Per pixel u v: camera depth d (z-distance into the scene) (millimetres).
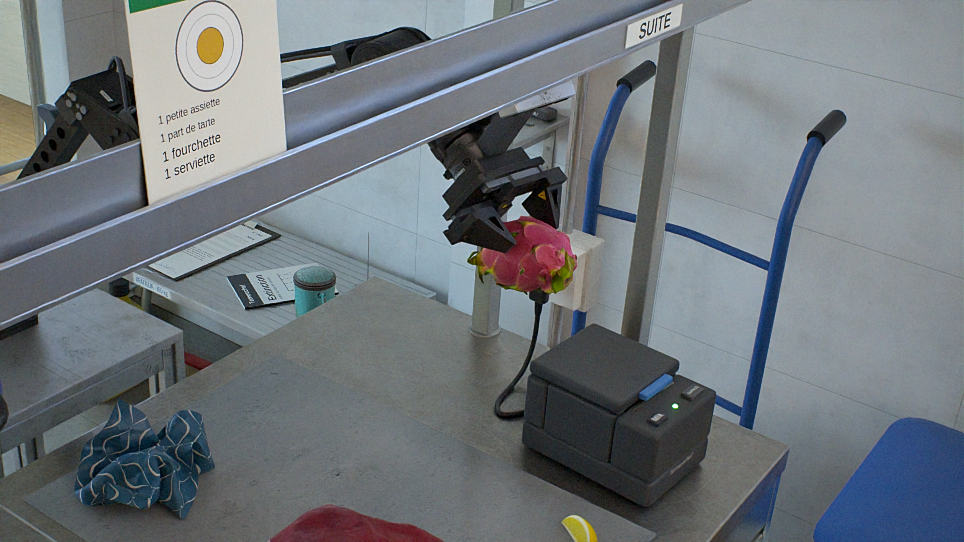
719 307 2344
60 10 2966
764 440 1586
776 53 2098
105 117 1451
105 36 3091
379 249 2828
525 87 913
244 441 1510
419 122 814
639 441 1407
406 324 1791
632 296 1596
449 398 1626
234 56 671
